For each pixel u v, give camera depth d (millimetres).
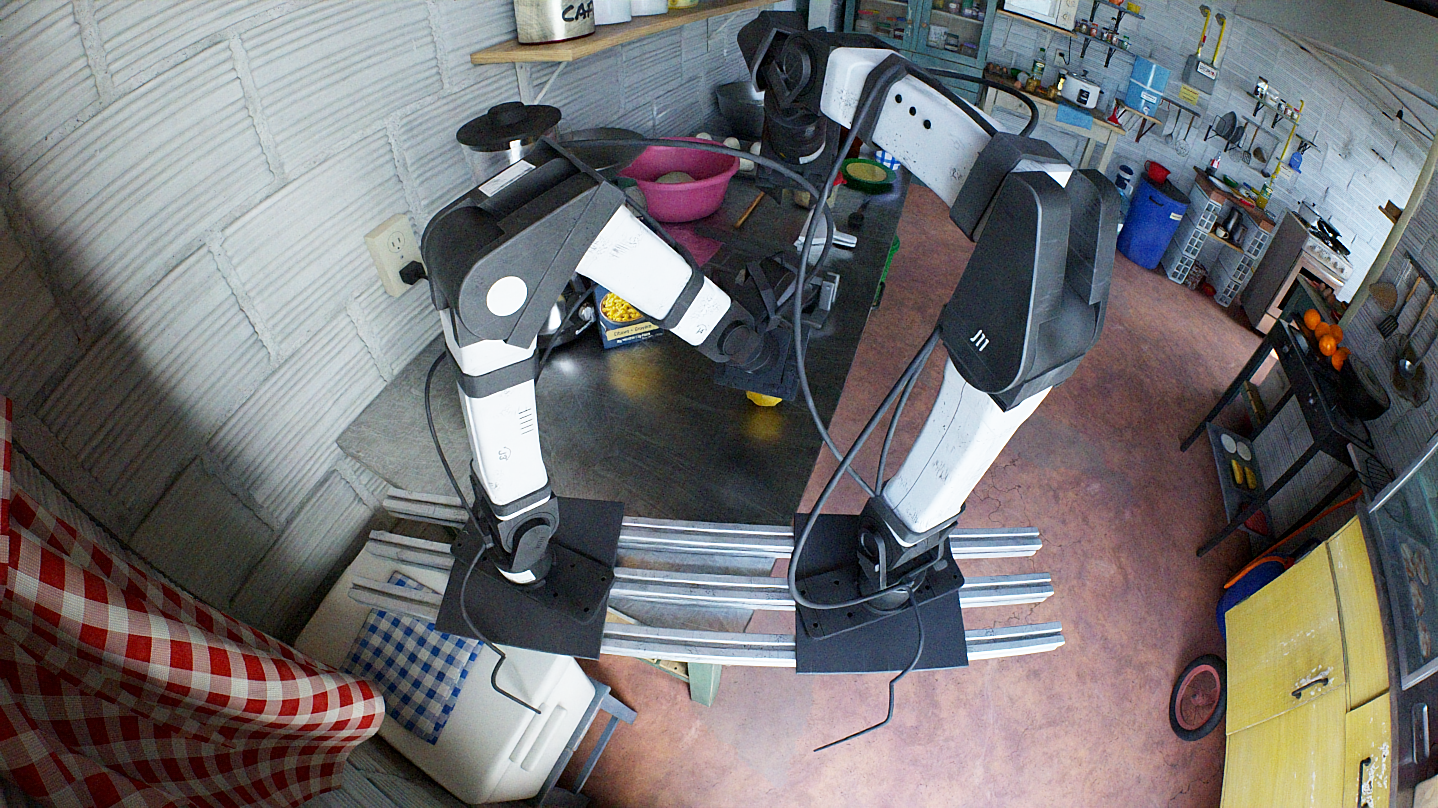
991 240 237
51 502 248
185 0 268
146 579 189
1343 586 535
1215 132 2096
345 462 764
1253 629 806
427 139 712
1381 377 770
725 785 1074
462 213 311
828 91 333
